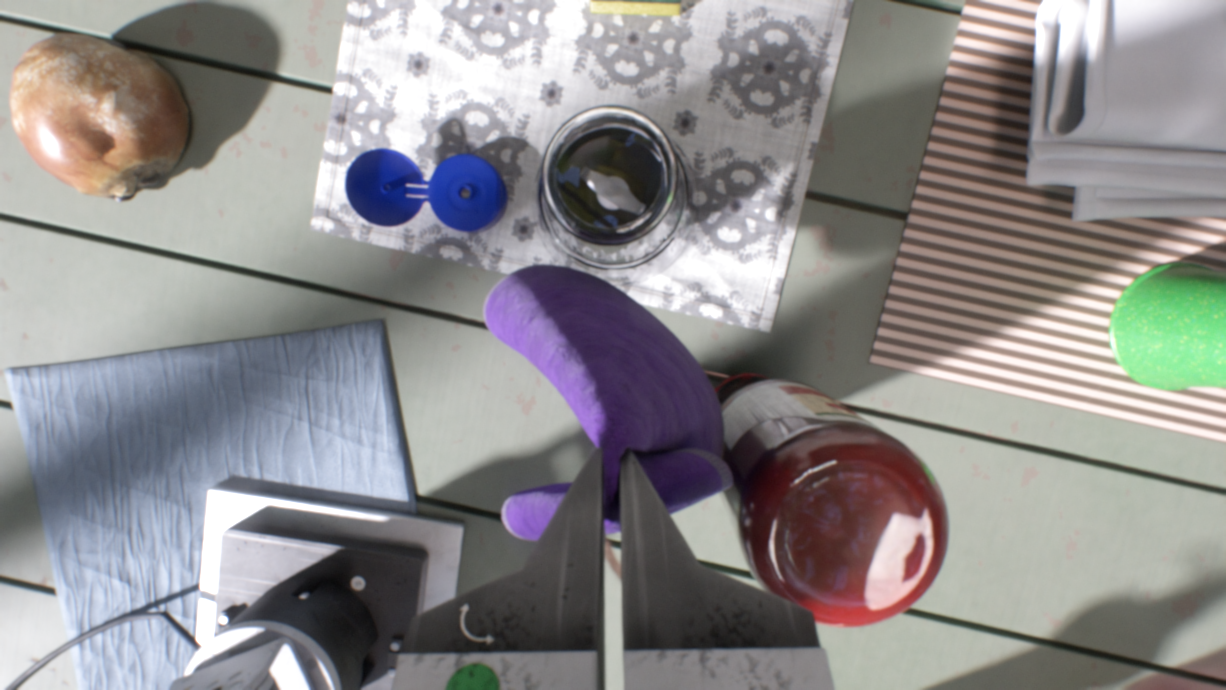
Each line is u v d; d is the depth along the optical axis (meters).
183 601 0.491
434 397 0.469
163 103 0.423
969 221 0.440
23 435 0.482
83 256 0.468
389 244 0.458
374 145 0.451
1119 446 0.455
